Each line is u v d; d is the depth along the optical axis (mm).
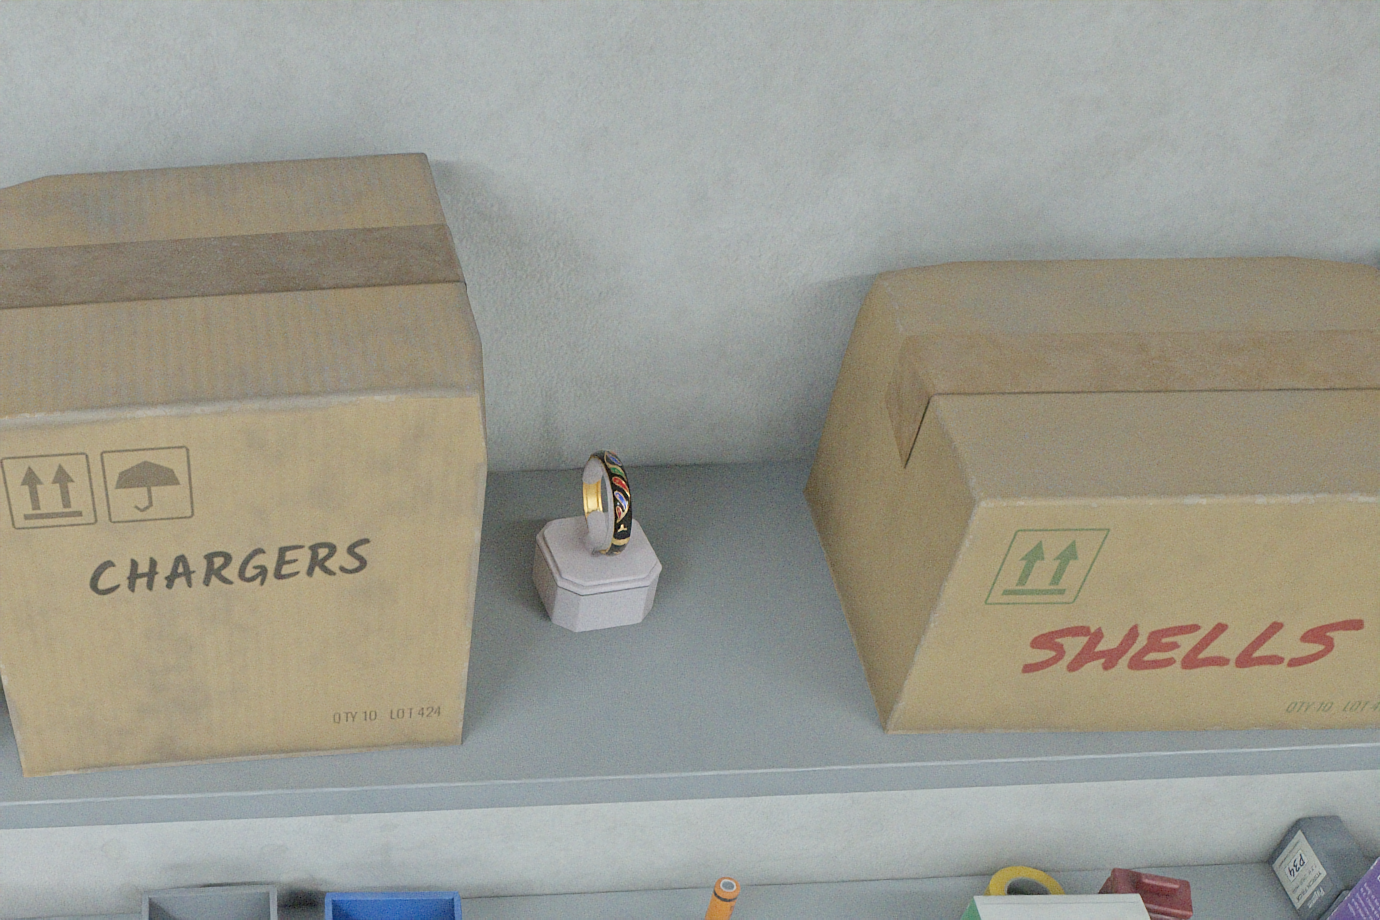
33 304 636
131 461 607
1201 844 1199
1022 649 710
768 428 878
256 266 652
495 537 853
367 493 630
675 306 815
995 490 649
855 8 702
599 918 1192
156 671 696
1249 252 806
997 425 678
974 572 674
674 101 731
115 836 1131
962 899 1199
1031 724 748
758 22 705
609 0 694
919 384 705
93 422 591
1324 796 1160
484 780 738
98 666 690
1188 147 760
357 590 670
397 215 680
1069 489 648
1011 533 657
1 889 1173
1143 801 1155
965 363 707
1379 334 717
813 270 803
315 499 630
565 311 815
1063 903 1069
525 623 808
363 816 1126
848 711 764
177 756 741
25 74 707
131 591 658
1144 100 741
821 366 848
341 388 597
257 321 627
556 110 732
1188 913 1084
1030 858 1203
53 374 605
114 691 703
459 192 761
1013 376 700
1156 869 1215
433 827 1140
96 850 1142
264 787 737
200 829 1129
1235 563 670
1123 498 644
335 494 629
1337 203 787
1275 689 730
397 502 635
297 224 676
